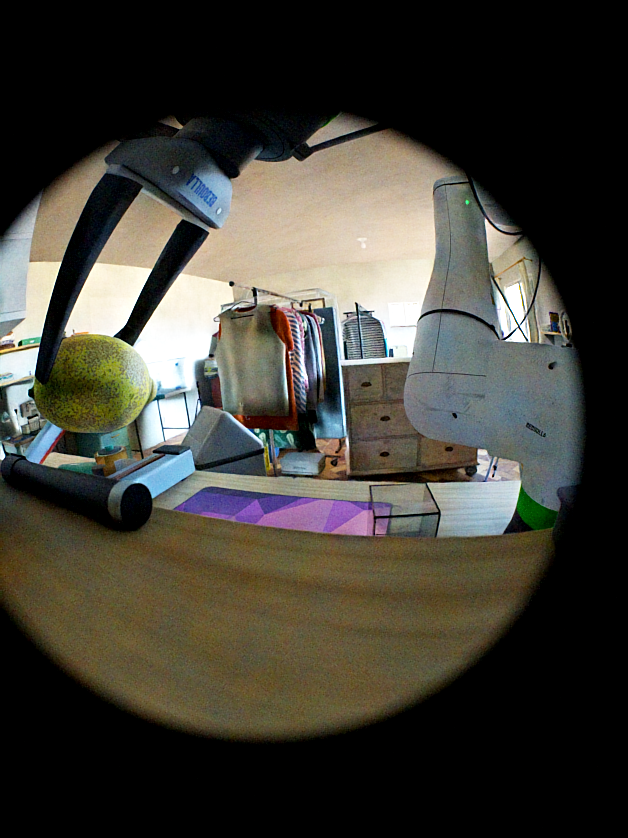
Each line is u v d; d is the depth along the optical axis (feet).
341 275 17.496
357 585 0.225
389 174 5.859
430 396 1.048
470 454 7.231
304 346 6.893
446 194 1.144
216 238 11.052
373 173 5.953
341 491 1.790
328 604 0.210
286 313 6.101
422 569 0.224
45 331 0.479
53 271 8.678
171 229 9.225
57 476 0.398
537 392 0.675
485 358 0.884
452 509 1.366
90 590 0.232
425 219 8.918
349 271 17.225
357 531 1.364
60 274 0.427
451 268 1.084
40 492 0.418
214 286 18.642
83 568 0.265
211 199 0.575
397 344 17.278
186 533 0.335
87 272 0.442
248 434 5.325
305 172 6.187
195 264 14.367
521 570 0.171
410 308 16.355
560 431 0.606
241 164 0.483
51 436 1.346
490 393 0.827
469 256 1.054
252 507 1.729
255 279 19.755
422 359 1.101
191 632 0.191
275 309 5.439
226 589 0.241
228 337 5.929
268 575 0.255
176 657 0.165
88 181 4.464
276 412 5.879
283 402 5.746
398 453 7.650
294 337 6.106
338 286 17.771
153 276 0.726
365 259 15.988
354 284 17.341
